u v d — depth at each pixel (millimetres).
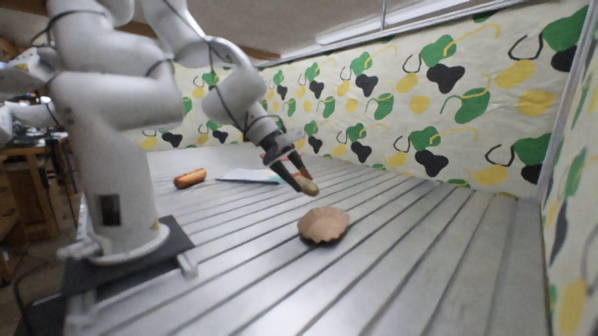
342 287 357
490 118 778
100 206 352
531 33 676
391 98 1022
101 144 332
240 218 582
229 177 938
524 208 675
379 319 316
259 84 427
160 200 689
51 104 822
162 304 325
